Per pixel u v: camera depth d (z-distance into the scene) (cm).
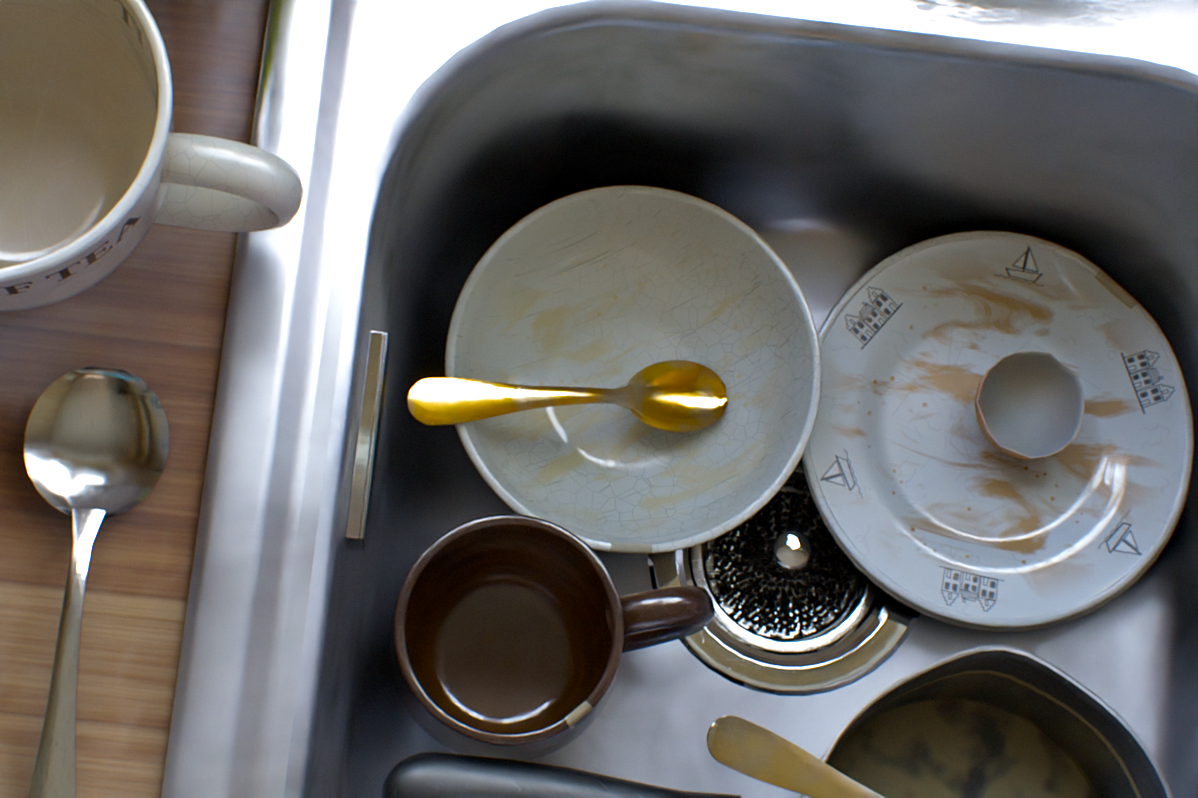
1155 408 92.7
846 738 84.1
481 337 90.7
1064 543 91.4
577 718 81.4
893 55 81.4
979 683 88.5
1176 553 92.1
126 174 76.0
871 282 92.5
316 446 76.1
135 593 74.3
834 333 91.9
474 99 82.5
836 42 80.9
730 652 91.2
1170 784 89.9
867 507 90.7
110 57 75.1
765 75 83.8
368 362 79.0
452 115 82.1
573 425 92.2
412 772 80.8
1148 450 92.3
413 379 91.1
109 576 74.3
